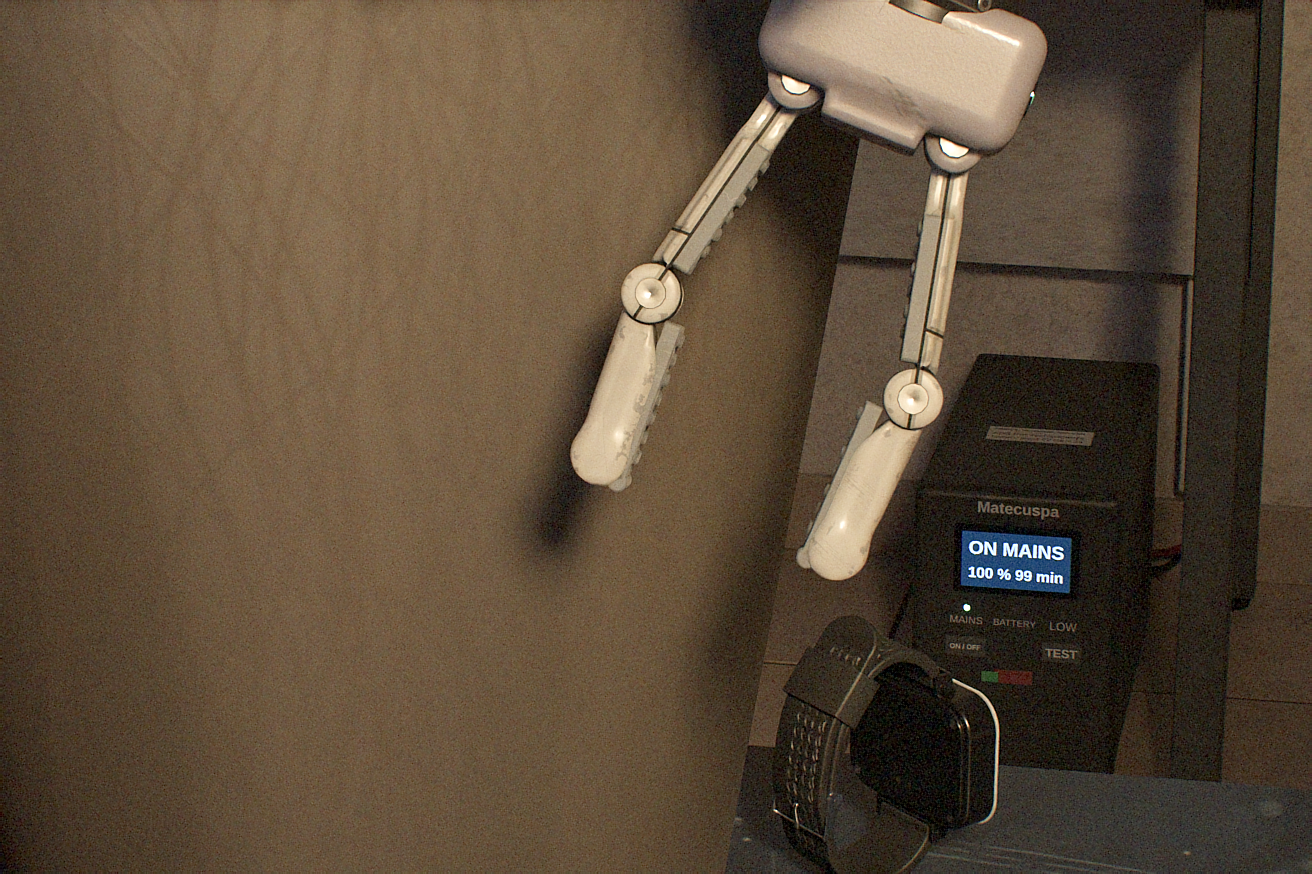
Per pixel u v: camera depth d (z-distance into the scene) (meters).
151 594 0.737
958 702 0.928
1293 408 3.180
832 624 0.930
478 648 0.740
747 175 0.669
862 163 3.103
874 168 3.102
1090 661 2.748
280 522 0.724
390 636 0.735
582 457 0.671
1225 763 2.835
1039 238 3.089
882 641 0.929
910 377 0.667
